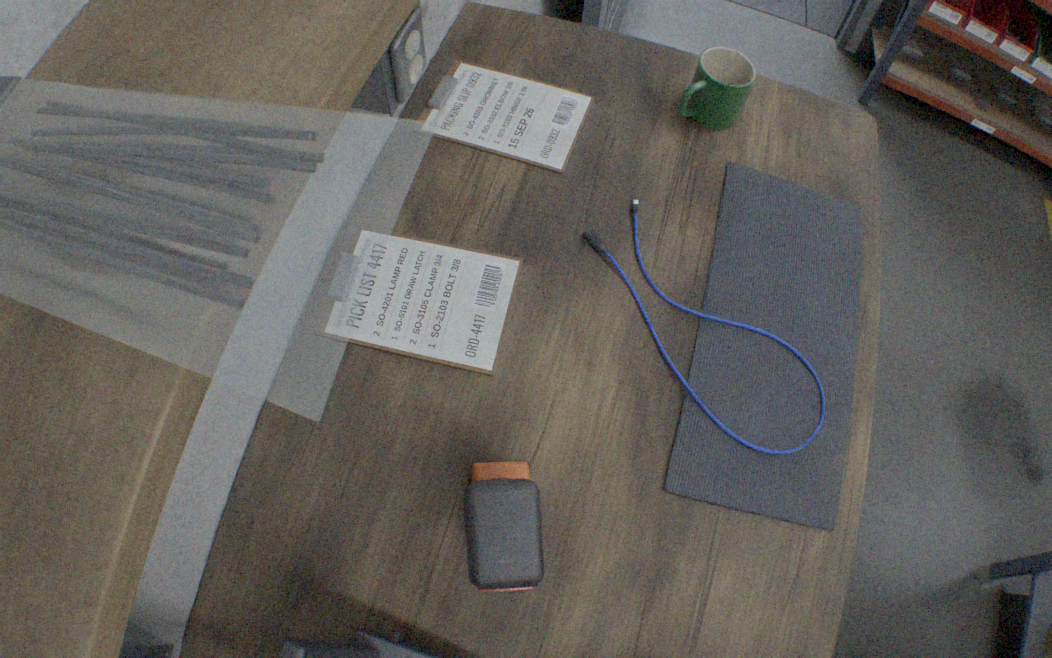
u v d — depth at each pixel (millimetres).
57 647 136
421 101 878
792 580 649
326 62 222
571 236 801
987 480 1632
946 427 1696
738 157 868
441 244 783
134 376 171
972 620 1461
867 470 1637
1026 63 1691
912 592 1500
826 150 888
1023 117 2018
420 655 554
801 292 785
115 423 165
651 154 859
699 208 829
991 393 1747
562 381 728
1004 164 2157
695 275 789
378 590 627
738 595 642
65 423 163
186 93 216
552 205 818
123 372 172
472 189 821
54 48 230
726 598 640
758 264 797
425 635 612
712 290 778
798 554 661
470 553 503
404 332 736
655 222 816
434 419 703
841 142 898
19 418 162
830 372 744
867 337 770
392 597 625
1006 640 1430
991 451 1670
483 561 498
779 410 722
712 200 836
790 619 631
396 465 681
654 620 629
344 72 222
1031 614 1259
